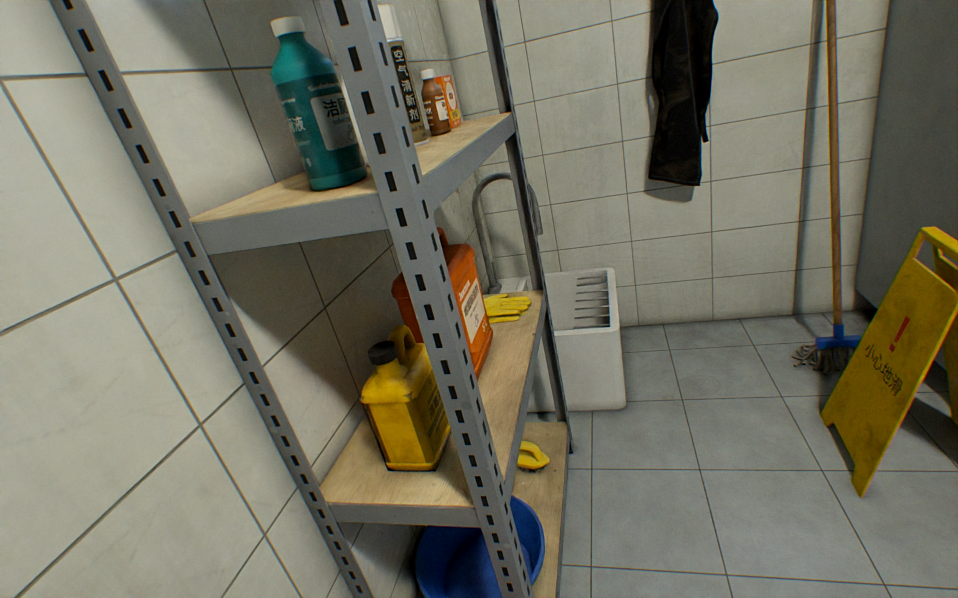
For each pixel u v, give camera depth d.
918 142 1.332
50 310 0.433
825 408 1.365
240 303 0.650
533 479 1.269
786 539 1.085
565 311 1.986
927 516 1.067
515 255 2.006
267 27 0.762
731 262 1.835
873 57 1.465
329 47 0.935
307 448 0.752
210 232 0.543
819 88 1.528
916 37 1.295
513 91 1.719
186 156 0.590
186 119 0.595
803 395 1.476
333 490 0.747
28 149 0.429
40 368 0.421
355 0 0.401
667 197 1.775
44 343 0.426
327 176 0.540
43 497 0.413
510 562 0.696
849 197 1.651
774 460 1.283
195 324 0.578
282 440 0.677
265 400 0.647
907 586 0.951
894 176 1.460
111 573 0.460
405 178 0.463
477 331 0.959
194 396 0.567
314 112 0.512
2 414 0.392
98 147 0.488
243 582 0.608
